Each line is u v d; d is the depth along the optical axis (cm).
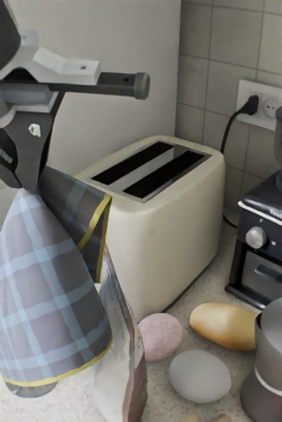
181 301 63.0
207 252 66.0
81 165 67.6
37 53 18.1
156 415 46.2
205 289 65.4
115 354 35.3
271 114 69.7
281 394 41.2
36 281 28.8
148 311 56.7
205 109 78.8
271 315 41.4
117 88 18.6
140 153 64.1
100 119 67.2
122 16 62.2
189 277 62.9
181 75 79.1
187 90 79.7
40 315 29.2
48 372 29.6
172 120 84.1
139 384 38.8
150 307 56.5
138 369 37.3
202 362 45.7
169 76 77.9
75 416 45.8
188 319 59.8
